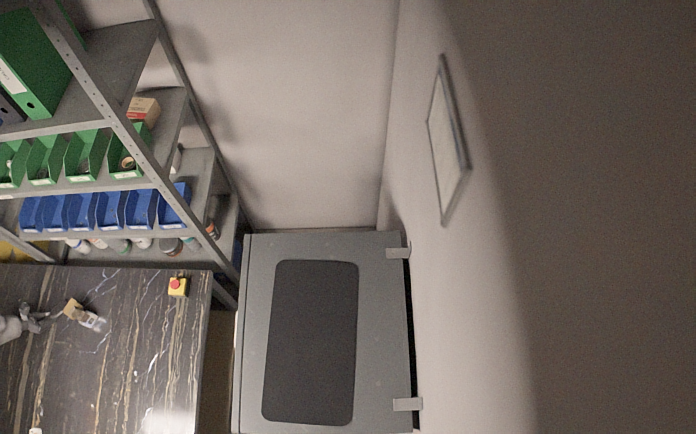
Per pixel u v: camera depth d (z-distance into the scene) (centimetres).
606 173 22.1
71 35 66.4
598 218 23.3
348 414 90.3
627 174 20.0
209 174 158.3
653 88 17.0
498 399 40.8
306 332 99.5
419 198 90.7
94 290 158.7
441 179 65.8
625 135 19.9
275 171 184.2
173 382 141.7
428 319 82.2
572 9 23.6
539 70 29.9
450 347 63.3
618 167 20.8
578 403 24.8
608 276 22.2
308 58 124.7
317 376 94.6
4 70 72.8
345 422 89.5
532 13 29.7
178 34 112.3
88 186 114.8
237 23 110.6
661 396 16.6
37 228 146.1
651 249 18.1
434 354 75.8
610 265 22.0
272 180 191.0
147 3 100.3
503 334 40.3
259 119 151.3
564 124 26.9
